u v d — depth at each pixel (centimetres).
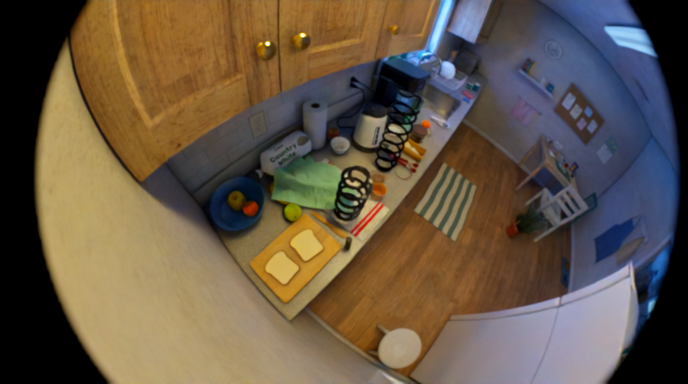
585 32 74.2
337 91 104.1
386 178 96.5
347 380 33.7
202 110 25.0
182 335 9.3
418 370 97.8
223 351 12.9
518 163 279.2
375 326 126.6
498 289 151.9
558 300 47.7
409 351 94.5
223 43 21.0
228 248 64.0
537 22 133.5
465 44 233.4
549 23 120.1
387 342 97.8
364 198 61.8
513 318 69.2
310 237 70.4
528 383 25.1
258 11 21.1
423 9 53.1
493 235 190.2
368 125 92.7
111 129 11.5
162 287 12.0
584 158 175.4
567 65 135.8
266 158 77.1
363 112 98.7
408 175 99.9
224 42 21.1
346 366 48.5
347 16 35.2
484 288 152.4
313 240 69.9
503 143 284.1
